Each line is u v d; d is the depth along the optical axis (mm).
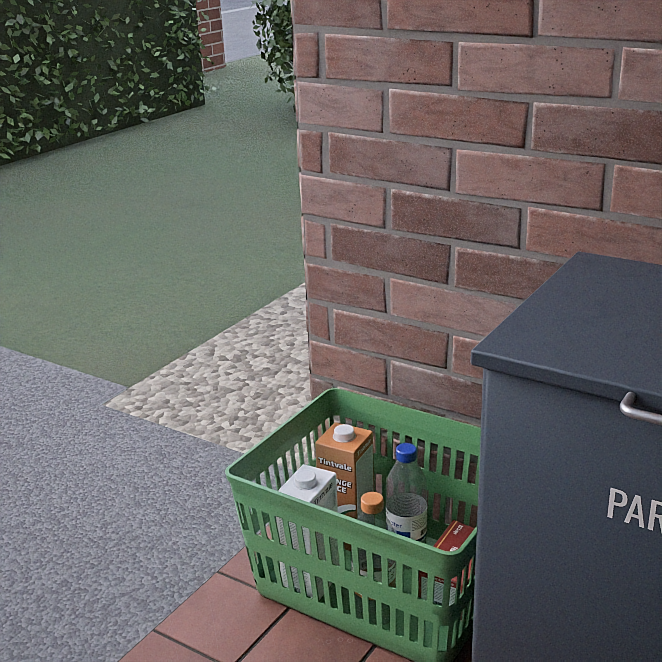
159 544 1598
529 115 1250
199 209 3391
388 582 1268
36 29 4055
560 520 1038
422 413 1493
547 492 1034
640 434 942
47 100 4188
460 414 1507
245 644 1369
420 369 1514
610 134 1197
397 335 1512
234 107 5052
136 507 1699
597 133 1206
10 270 2889
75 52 4225
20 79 4070
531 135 1259
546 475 1026
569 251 1290
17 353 2327
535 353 988
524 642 1138
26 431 1977
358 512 1515
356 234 1481
